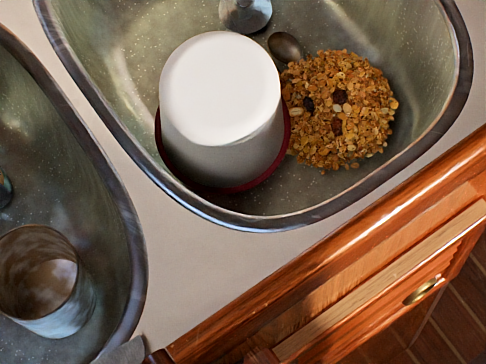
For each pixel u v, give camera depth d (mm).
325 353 979
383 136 901
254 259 734
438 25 816
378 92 903
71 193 916
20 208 923
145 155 766
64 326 842
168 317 723
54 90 790
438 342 1603
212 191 889
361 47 954
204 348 675
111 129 776
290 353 844
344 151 898
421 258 866
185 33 978
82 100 788
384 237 730
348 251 696
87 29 952
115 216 824
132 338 719
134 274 734
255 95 774
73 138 795
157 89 957
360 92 894
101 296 888
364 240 698
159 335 719
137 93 955
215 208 748
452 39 790
